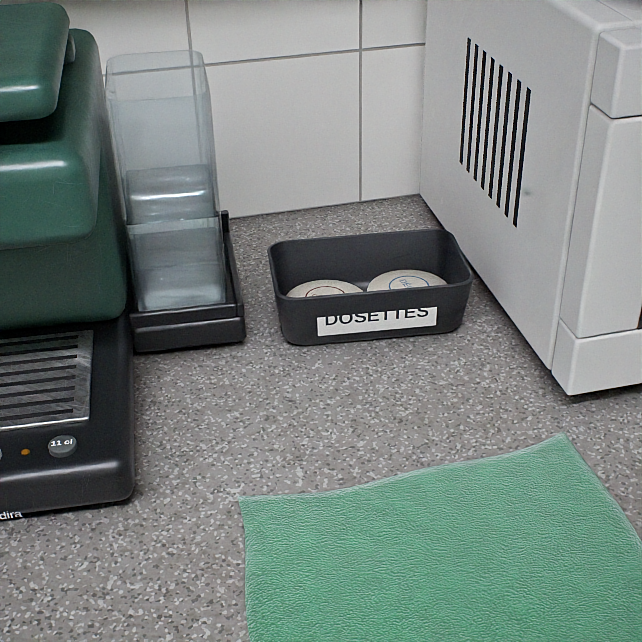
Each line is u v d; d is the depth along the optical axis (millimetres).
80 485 580
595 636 515
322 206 934
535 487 609
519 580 548
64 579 556
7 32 555
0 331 690
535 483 612
